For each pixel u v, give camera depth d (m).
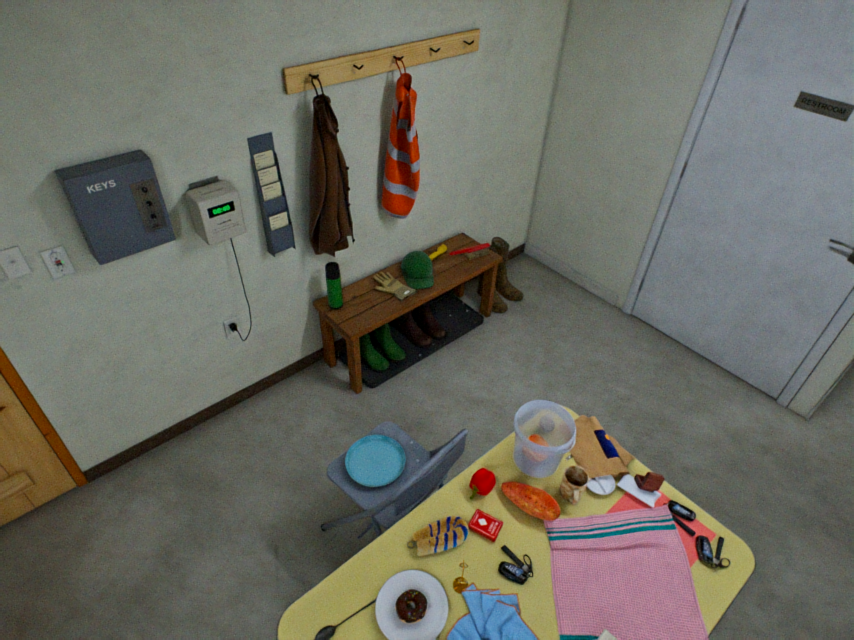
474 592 1.576
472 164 3.295
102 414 2.487
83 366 2.306
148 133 2.006
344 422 2.944
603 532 1.728
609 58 3.087
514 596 1.575
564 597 1.577
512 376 3.241
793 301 2.877
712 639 2.211
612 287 3.726
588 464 1.902
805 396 3.033
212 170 2.236
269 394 3.071
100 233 1.977
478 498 1.804
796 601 2.336
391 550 1.663
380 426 2.373
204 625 2.180
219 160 2.234
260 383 3.045
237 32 2.030
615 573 1.634
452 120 2.994
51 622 2.174
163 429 2.766
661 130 3.029
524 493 1.741
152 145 2.036
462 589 1.583
